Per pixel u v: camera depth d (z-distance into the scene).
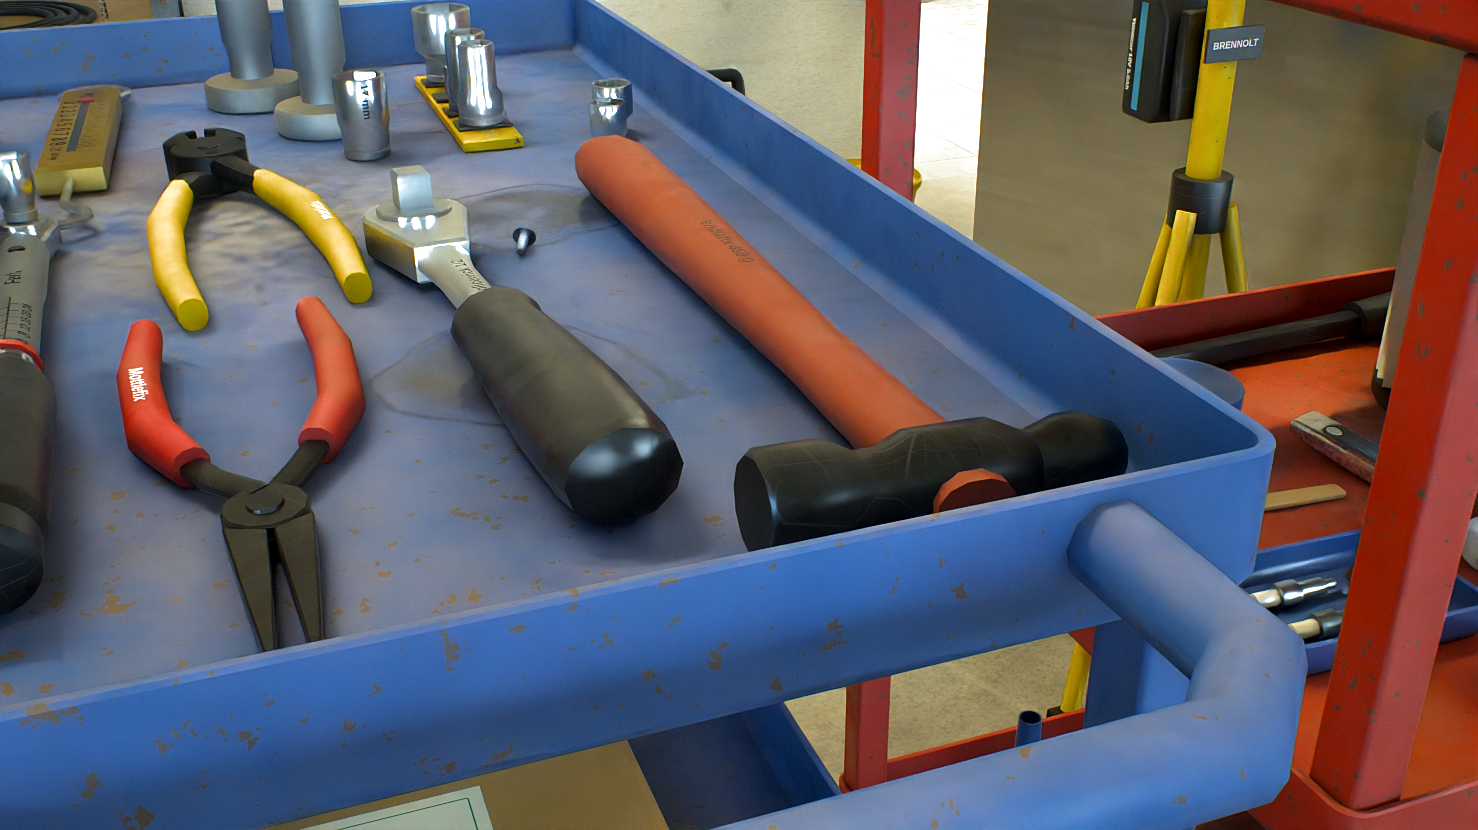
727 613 0.295
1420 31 0.445
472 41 0.695
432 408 0.436
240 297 0.520
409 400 0.441
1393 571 0.500
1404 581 0.497
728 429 0.422
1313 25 1.482
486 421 0.428
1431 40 0.443
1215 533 0.336
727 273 0.477
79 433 0.424
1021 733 0.976
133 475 0.400
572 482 0.356
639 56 0.771
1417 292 0.469
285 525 0.358
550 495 0.387
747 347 0.475
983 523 0.310
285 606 0.341
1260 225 1.594
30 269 0.500
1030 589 0.323
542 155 0.681
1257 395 0.945
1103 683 0.376
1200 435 0.362
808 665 0.309
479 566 0.356
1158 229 1.682
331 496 0.388
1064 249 1.780
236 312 0.508
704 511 0.379
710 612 0.293
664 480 0.364
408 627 0.271
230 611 0.339
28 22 2.022
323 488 0.392
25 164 0.544
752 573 0.293
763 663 0.304
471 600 0.342
